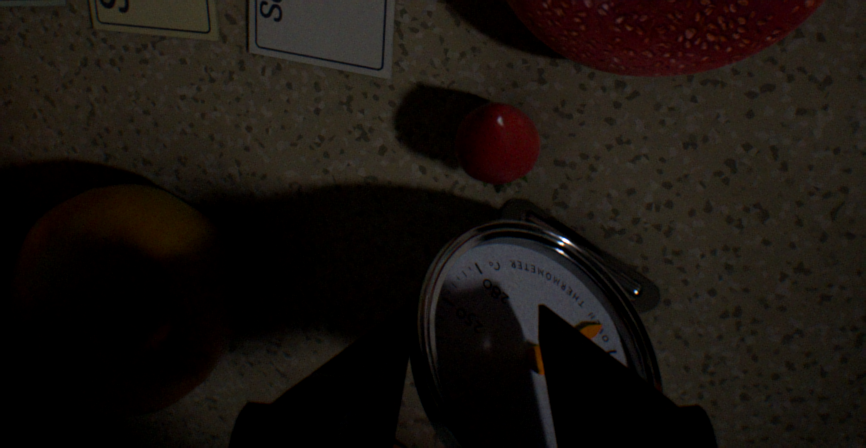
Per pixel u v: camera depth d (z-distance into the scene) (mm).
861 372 245
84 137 312
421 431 303
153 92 296
